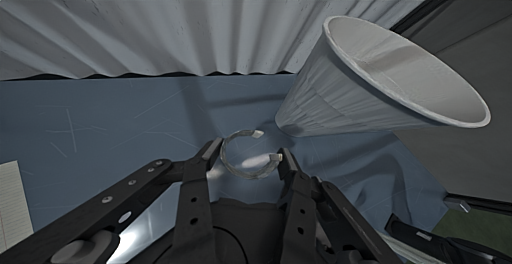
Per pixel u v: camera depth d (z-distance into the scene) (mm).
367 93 117
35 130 236
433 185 439
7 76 258
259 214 50
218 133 326
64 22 211
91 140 251
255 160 318
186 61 346
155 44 287
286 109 277
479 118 132
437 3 330
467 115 147
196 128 317
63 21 210
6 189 194
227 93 395
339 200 65
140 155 260
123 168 243
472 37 838
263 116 389
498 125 860
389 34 208
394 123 137
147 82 342
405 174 429
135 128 281
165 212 229
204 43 309
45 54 238
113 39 249
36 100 258
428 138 1170
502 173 906
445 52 944
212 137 317
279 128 384
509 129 833
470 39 846
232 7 244
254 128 361
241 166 302
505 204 346
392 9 369
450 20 613
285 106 281
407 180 419
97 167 234
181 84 367
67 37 225
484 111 140
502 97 818
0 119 231
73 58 269
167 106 325
